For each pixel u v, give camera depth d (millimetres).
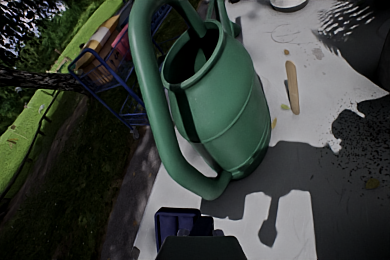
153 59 167
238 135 252
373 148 226
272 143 332
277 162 312
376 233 188
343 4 378
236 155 275
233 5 650
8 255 2412
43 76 2559
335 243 204
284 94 363
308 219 241
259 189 308
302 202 258
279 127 338
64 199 2199
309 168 275
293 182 281
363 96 265
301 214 251
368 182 210
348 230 202
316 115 306
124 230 1359
